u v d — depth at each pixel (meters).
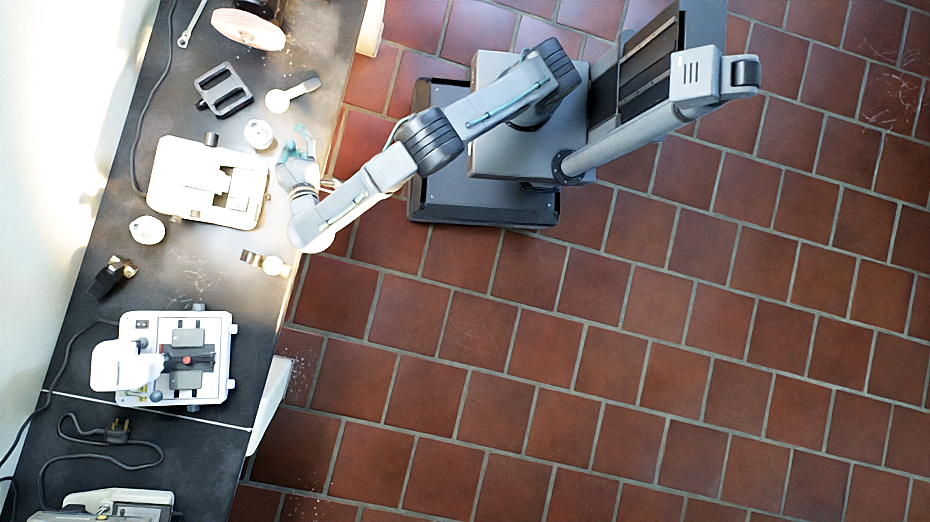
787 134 2.627
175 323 1.347
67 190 1.228
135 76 1.405
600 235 2.458
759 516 2.516
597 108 1.553
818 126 2.655
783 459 2.548
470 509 2.310
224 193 1.424
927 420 2.673
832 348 2.613
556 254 2.421
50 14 1.021
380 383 2.274
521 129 1.564
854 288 2.648
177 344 1.332
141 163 1.412
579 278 2.433
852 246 2.655
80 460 1.360
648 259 2.489
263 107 1.466
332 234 1.288
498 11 2.429
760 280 2.572
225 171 1.427
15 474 1.338
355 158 2.300
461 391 2.327
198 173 1.289
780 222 2.601
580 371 2.414
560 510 2.371
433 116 1.116
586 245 2.445
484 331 2.354
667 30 1.248
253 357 1.433
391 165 1.133
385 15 2.347
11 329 1.160
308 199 1.285
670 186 2.522
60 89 1.108
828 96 2.670
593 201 2.460
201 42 1.449
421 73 2.361
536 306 2.396
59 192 1.199
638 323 2.467
